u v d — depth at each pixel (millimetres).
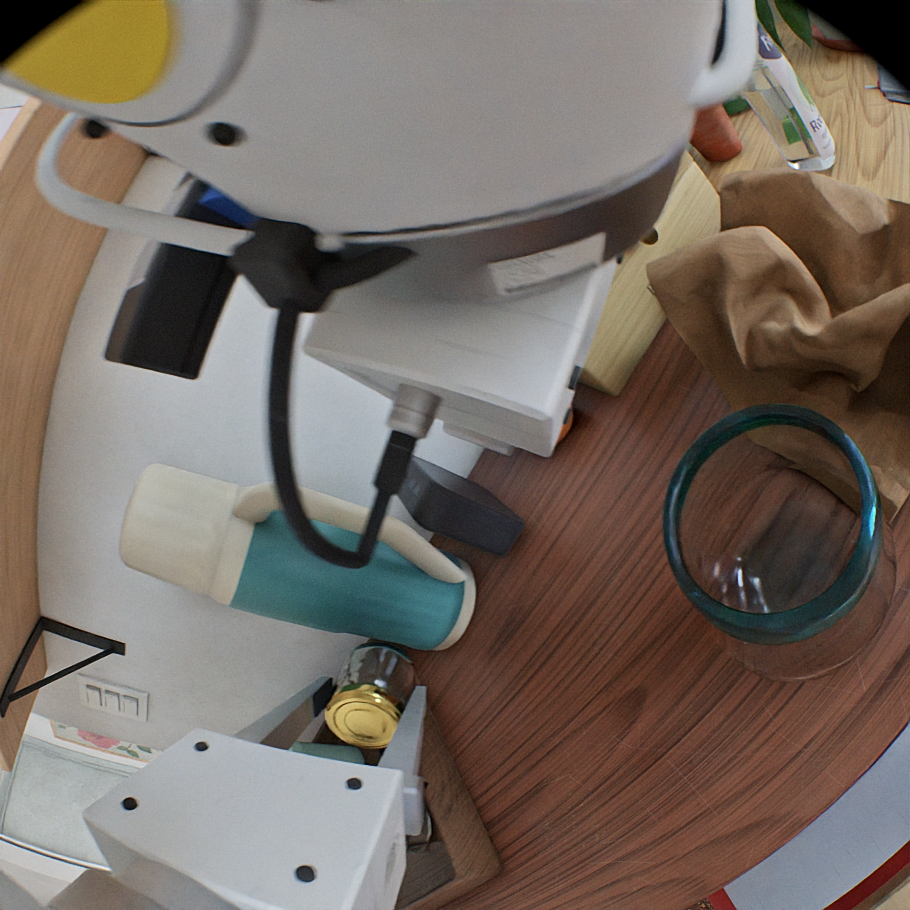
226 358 303
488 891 231
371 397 370
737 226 147
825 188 81
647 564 227
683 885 134
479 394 74
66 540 319
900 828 204
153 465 238
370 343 78
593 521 273
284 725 201
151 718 487
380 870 101
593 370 262
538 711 262
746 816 127
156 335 77
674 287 168
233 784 115
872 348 88
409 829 146
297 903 70
